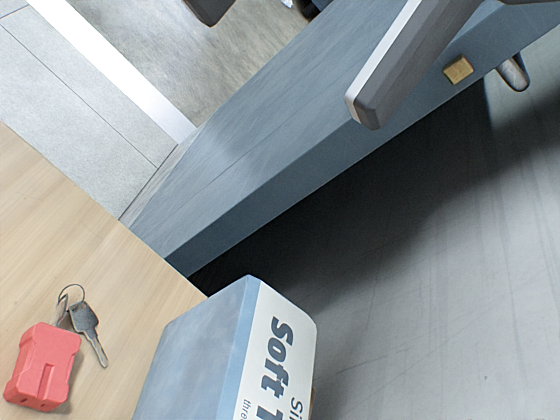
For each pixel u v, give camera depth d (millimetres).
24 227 417
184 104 1894
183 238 672
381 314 597
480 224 579
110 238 469
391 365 525
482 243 554
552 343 406
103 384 399
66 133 1455
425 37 141
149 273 480
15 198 424
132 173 1552
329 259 793
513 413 389
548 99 657
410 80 154
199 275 1240
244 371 346
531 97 691
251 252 1081
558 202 512
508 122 689
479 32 427
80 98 1556
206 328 395
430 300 551
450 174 705
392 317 578
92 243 454
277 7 2924
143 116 1710
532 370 403
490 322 468
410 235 671
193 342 398
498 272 505
